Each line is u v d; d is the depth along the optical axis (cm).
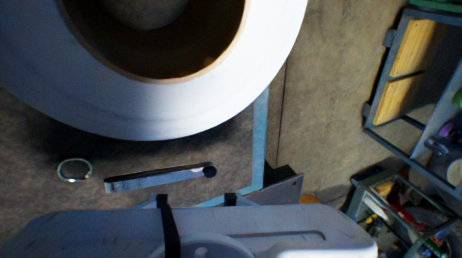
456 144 193.3
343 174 259.3
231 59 13.4
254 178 37.9
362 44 170.4
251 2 12.1
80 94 11.3
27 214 25.3
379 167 274.4
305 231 14.8
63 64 10.4
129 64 12.6
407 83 195.6
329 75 173.5
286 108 173.8
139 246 12.9
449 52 218.4
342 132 217.2
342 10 148.7
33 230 13.4
